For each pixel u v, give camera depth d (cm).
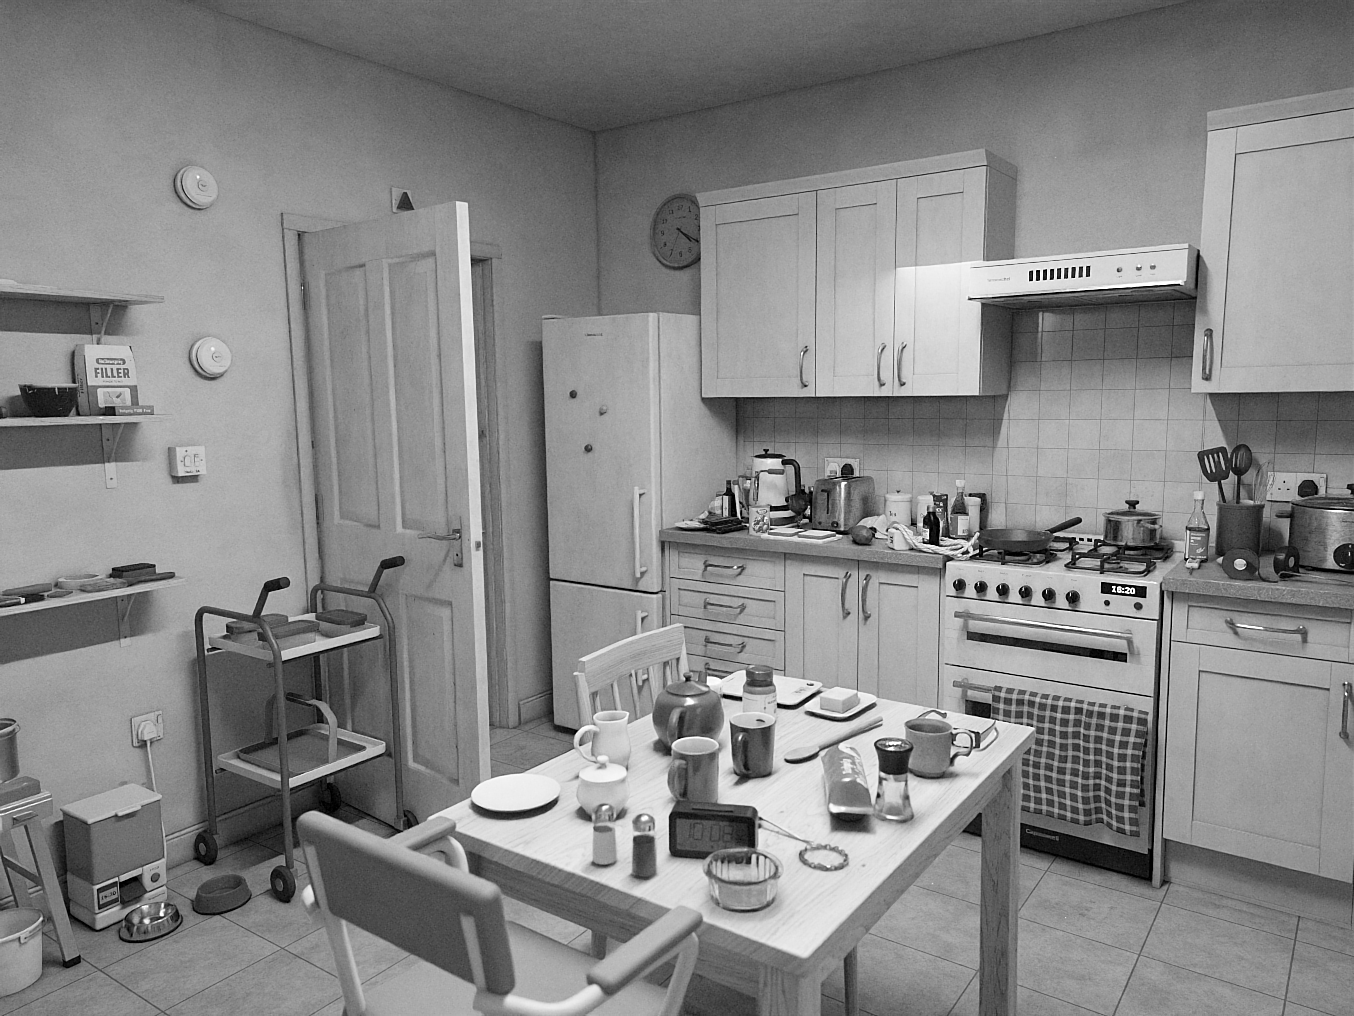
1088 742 281.1
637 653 224.0
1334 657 253.9
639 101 398.1
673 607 374.9
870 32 325.3
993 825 199.3
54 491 273.5
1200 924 266.5
